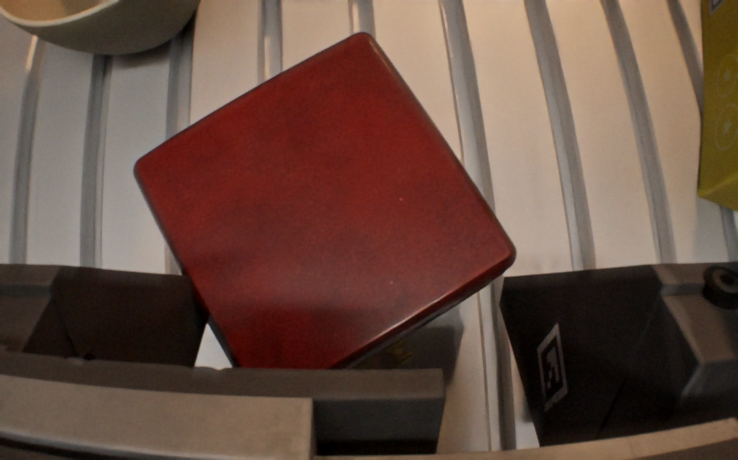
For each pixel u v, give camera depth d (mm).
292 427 53
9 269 74
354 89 157
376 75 157
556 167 222
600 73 229
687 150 224
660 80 230
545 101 226
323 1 234
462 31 237
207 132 154
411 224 150
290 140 154
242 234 149
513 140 223
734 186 196
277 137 154
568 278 114
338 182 152
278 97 156
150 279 116
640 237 217
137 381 57
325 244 149
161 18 187
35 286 72
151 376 57
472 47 230
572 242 228
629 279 85
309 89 157
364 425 59
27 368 57
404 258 149
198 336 153
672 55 232
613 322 91
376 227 150
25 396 53
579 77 229
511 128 224
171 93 228
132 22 175
